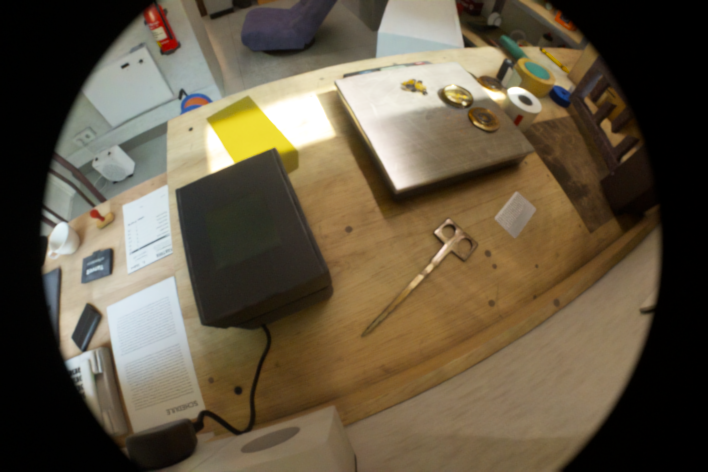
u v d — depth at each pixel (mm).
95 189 807
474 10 1429
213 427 295
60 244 518
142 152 1617
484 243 399
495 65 596
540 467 72
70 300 490
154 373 428
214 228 257
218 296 232
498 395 161
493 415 137
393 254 392
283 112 503
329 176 442
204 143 474
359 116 428
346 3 2380
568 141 497
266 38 1785
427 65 495
